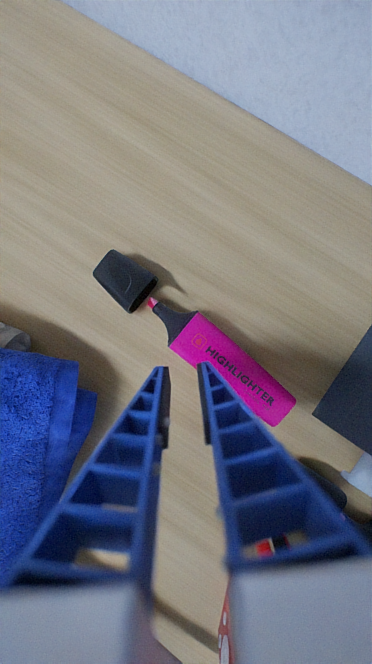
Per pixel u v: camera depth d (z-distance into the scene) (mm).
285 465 56
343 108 125
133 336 156
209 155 152
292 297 150
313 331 150
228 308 152
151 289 153
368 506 150
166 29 139
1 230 159
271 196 150
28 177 158
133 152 154
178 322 139
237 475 58
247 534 51
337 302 149
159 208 154
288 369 151
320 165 149
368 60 104
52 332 158
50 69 156
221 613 155
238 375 136
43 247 158
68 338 158
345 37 101
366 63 105
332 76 116
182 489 155
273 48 119
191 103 152
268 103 144
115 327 156
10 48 157
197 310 141
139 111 154
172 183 153
